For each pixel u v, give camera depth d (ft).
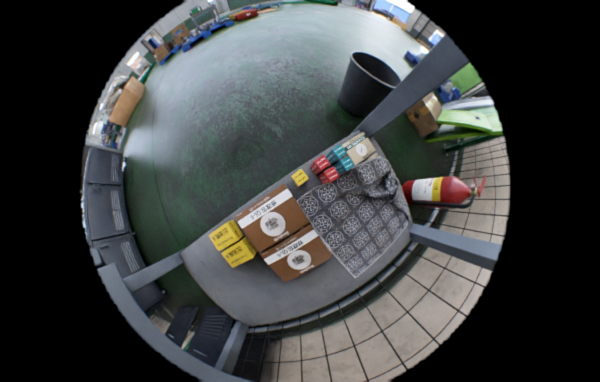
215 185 1.683
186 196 1.677
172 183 1.686
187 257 1.010
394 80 0.924
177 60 1.942
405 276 1.537
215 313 1.323
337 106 1.729
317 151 1.699
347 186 1.021
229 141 1.708
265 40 1.841
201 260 1.011
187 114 1.742
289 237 0.933
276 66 1.772
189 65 1.852
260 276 1.009
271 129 1.712
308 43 1.823
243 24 1.991
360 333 0.954
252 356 0.737
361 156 0.945
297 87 1.744
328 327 1.497
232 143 1.706
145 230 1.639
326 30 1.890
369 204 1.030
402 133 1.717
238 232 0.972
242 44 1.844
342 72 1.768
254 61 1.787
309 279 1.008
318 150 1.699
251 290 1.001
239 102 1.736
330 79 1.755
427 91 0.248
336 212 1.029
